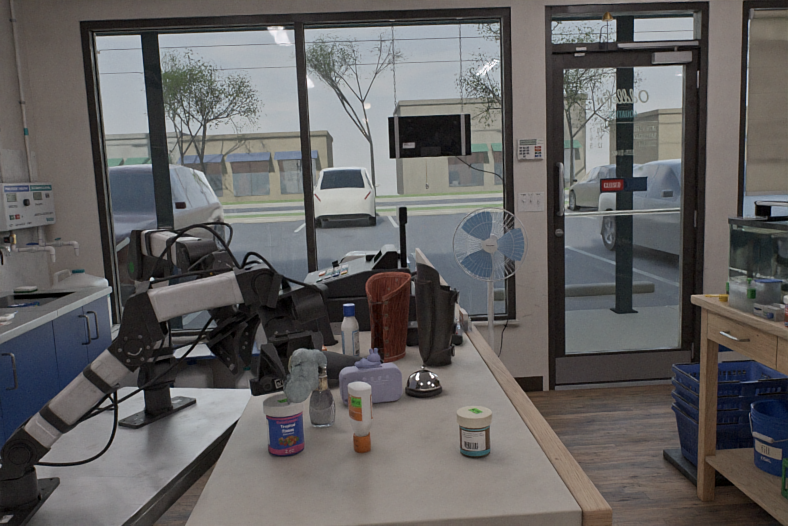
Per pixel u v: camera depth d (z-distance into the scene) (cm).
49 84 378.9
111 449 142.8
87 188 387.7
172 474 129.2
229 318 132.0
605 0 387.4
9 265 345.4
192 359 370.8
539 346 413.7
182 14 377.3
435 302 165.3
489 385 153.0
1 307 311.9
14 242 341.1
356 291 211.6
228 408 165.8
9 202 332.0
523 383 416.1
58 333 277.5
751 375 310.2
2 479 112.5
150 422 157.4
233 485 107.7
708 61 395.5
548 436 122.1
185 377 377.6
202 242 137.6
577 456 320.4
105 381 116.5
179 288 118.2
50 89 379.3
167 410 162.9
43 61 377.1
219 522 96.1
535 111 394.1
